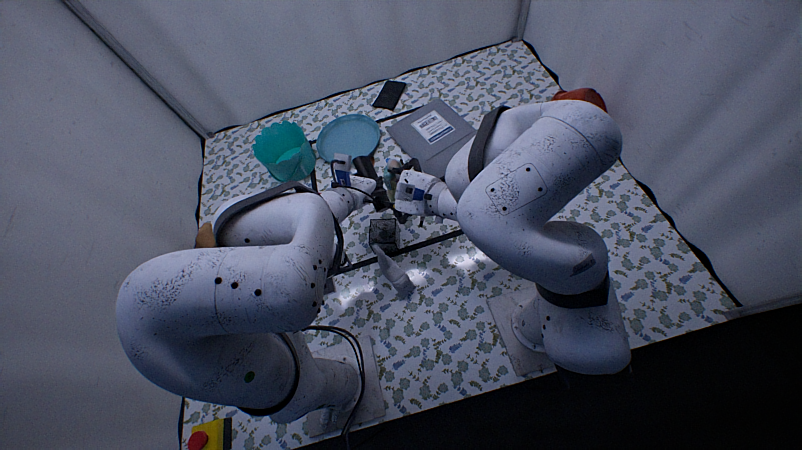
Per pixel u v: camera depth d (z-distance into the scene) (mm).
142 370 261
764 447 1137
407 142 1028
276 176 1073
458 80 1199
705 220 725
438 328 788
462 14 1133
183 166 1107
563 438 1241
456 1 1088
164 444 723
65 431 556
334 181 671
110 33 914
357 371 750
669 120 735
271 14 978
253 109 1241
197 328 268
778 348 1265
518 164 286
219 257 276
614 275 780
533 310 603
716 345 1302
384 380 752
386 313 827
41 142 656
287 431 734
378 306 839
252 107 1233
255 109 1244
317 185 1068
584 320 359
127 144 884
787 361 1241
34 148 642
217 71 1081
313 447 1362
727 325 1329
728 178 655
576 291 337
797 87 508
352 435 1360
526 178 280
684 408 1224
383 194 758
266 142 1090
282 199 367
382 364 770
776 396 1197
